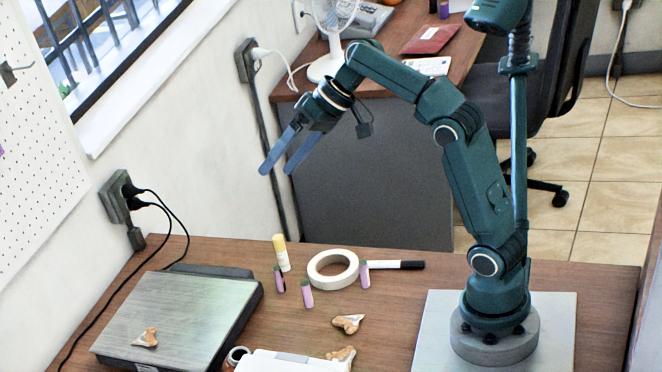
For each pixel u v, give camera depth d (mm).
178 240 1814
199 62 1959
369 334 1370
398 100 2125
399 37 2306
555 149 2789
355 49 1020
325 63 2281
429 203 2349
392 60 998
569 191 2599
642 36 2838
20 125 1409
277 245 1530
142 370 1483
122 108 1729
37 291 1571
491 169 1020
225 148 2162
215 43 2011
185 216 2036
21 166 1430
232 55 2101
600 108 2872
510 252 1069
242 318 1473
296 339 1427
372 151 2304
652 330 814
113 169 1722
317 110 1108
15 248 1456
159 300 1566
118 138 1717
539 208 2590
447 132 981
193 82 1951
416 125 2158
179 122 1927
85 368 1585
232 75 2121
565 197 2525
